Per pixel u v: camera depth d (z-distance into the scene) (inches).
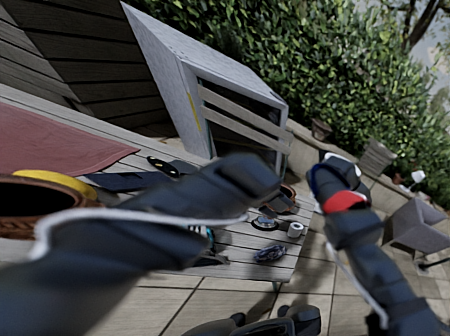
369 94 61.08
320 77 53.79
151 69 30.71
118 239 4.47
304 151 64.78
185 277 32.15
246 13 43.63
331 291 48.52
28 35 25.48
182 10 41.02
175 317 28.40
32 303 3.05
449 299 84.38
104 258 4.42
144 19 25.05
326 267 52.61
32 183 9.35
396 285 6.70
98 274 4.20
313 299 44.01
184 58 25.06
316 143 61.12
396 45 52.17
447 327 46.80
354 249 7.47
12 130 13.13
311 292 44.84
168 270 5.81
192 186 5.38
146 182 15.80
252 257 17.84
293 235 21.77
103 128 17.05
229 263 16.26
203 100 26.94
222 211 6.14
